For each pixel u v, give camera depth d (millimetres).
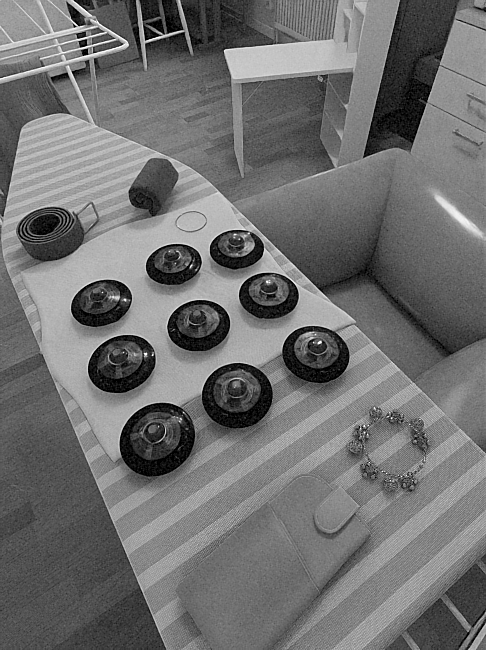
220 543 380
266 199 934
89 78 2970
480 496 399
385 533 382
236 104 2022
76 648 1046
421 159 2021
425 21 1979
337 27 1964
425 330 1022
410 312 1024
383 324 1001
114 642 1051
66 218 621
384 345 961
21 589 1124
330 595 355
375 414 439
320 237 973
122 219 657
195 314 492
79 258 605
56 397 1466
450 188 961
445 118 1817
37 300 559
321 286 1087
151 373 488
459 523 385
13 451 1353
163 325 530
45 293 566
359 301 1055
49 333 525
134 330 526
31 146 791
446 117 1811
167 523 392
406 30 1952
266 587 341
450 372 726
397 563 367
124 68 3054
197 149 2388
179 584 362
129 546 382
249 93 2776
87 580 1133
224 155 2345
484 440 592
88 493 1269
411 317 1046
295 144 2393
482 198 1844
